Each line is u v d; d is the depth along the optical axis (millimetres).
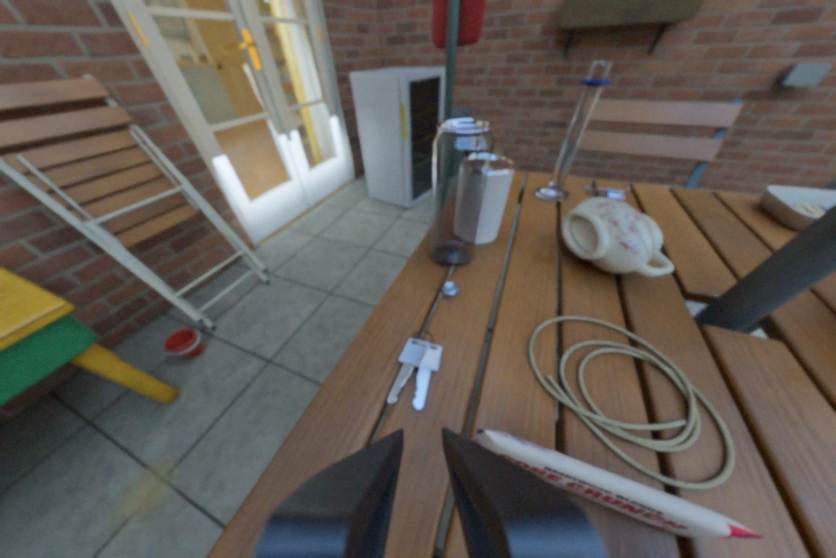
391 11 2152
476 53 2122
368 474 75
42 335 616
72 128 854
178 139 1185
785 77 1585
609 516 167
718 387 225
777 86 1658
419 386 231
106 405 968
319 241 1749
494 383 235
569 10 1673
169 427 902
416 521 168
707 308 293
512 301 308
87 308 1052
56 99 830
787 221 396
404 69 1677
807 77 1543
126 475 802
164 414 936
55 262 945
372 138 1819
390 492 96
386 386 236
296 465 194
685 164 2078
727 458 185
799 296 298
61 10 827
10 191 824
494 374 241
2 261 843
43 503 759
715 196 496
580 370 237
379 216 1981
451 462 104
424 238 416
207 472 801
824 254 209
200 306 1335
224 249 1515
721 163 1992
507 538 51
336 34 1876
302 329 1199
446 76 1193
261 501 179
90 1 873
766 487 174
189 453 841
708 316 290
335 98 2062
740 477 179
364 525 64
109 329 1130
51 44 826
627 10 1586
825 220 206
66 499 764
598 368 242
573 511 55
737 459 186
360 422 214
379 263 1547
